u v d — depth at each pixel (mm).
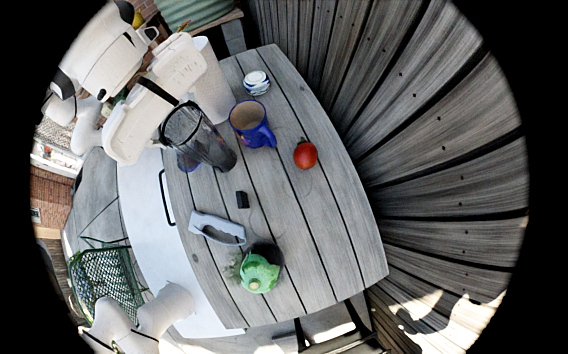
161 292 365
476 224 106
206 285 344
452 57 61
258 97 424
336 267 340
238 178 387
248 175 387
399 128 285
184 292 427
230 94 367
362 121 400
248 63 455
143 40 73
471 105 75
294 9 332
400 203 354
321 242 353
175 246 473
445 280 176
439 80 115
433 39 71
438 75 111
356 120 451
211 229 369
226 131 410
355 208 361
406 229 349
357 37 228
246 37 1204
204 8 436
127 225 494
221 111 374
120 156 135
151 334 173
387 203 420
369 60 245
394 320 439
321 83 516
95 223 974
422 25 68
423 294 258
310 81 591
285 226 363
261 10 551
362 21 176
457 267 144
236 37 783
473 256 101
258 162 391
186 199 385
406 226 347
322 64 436
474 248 103
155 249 473
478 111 65
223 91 328
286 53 653
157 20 477
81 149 219
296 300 330
